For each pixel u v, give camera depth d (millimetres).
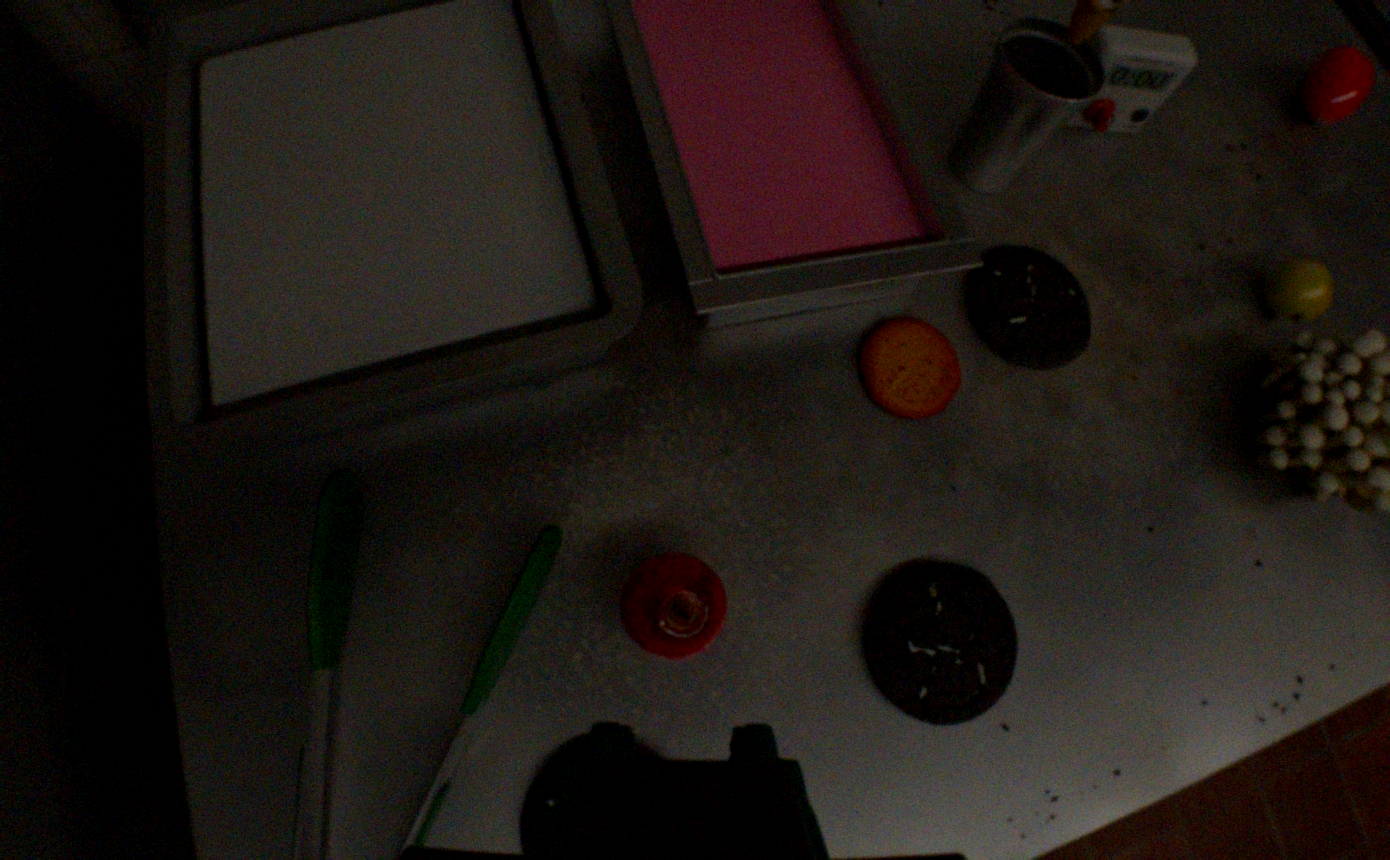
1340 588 428
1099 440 450
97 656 364
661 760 108
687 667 391
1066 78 440
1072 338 453
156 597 439
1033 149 451
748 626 400
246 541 394
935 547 421
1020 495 434
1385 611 425
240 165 432
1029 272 464
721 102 462
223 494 401
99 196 466
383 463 415
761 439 434
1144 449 450
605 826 89
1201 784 1226
